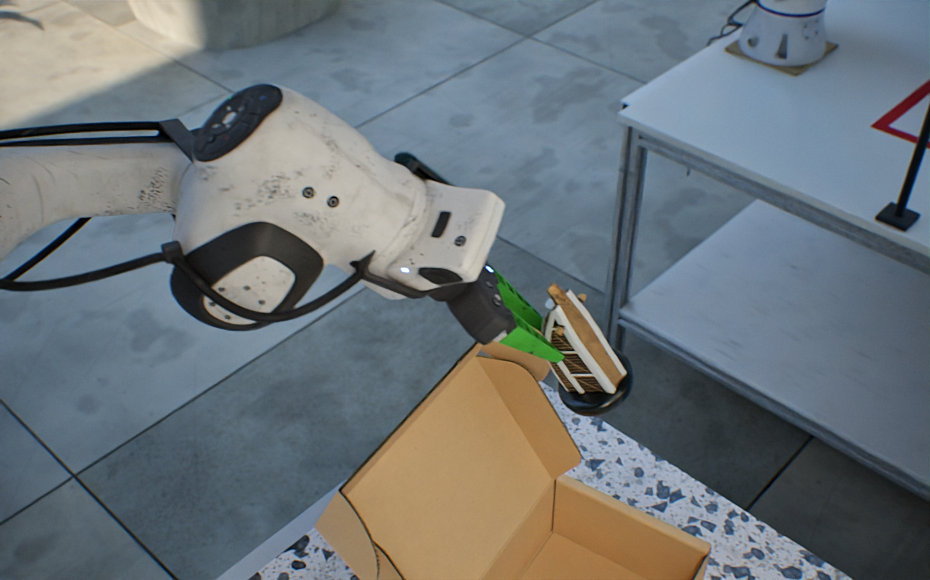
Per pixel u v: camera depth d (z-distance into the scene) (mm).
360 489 996
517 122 3669
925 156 2042
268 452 2497
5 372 2726
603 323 2609
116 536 2313
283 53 4109
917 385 2312
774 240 2732
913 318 2485
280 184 645
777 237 2742
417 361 2733
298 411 2600
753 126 2140
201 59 4081
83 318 2889
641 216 3219
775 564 1215
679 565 1147
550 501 1206
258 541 2296
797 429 2525
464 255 672
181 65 4047
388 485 1020
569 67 3979
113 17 4391
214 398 2640
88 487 2423
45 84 3946
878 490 2376
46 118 3748
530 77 3923
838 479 2403
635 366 2704
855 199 1933
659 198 3293
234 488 2413
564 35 4189
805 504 2349
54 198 745
